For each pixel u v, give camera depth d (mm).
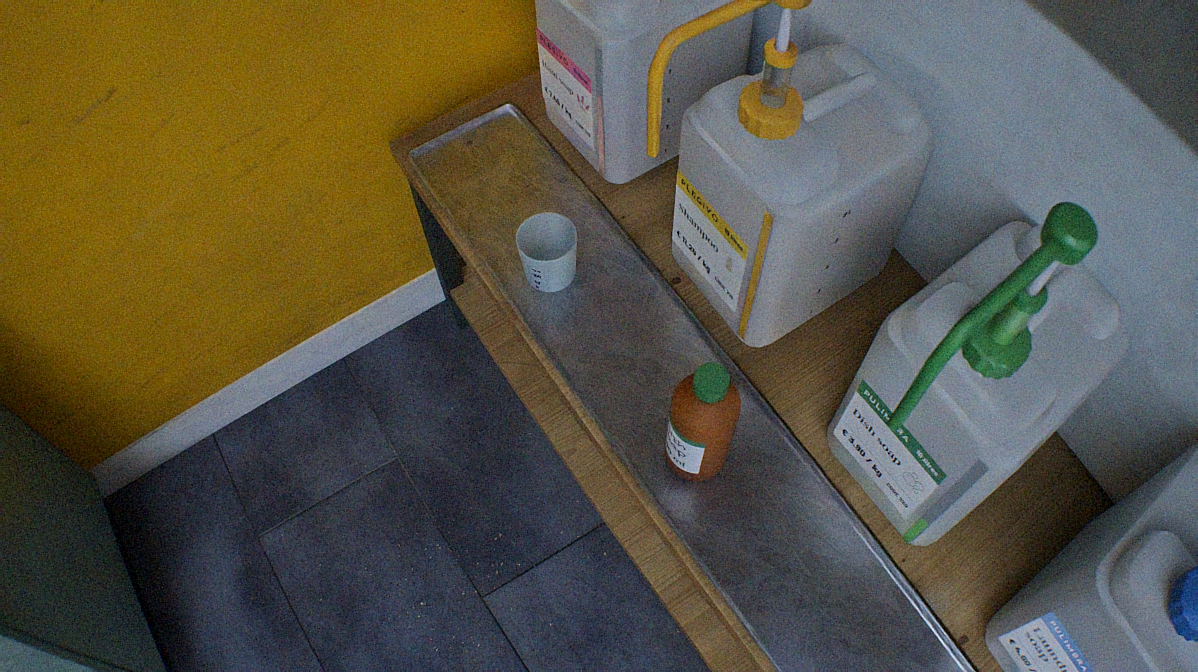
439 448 1490
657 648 1298
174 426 1431
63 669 913
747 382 961
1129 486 828
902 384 720
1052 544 853
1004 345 627
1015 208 822
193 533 1414
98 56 846
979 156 834
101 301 1124
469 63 1227
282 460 1486
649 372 987
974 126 818
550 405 1374
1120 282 724
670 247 1079
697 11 939
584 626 1322
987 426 645
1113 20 582
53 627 913
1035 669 710
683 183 918
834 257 894
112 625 1105
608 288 1046
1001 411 635
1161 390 725
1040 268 496
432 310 1635
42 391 1166
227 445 1503
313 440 1505
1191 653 509
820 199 787
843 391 967
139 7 835
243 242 1227
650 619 1323
